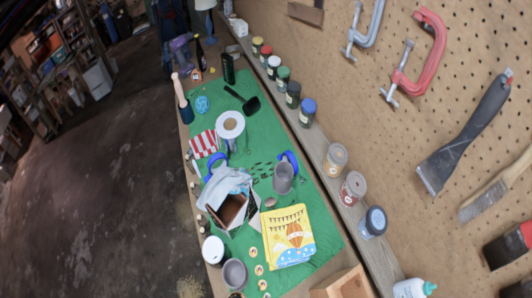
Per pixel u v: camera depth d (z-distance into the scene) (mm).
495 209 142
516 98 85
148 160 1884
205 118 966
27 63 1981
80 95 2429
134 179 1753
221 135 730
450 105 215
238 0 1085
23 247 988
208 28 1319
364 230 454
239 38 1046
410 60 275
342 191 519
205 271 1364
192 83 1128
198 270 1363
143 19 4062
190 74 1173
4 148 1361
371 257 447
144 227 1502
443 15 175
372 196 498
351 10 373
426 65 229
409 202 362
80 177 1704
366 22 347
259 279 593
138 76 2769
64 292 976
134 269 1292
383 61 342
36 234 1163
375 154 449
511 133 103
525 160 75
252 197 647
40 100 1664
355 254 630
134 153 1928
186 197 1688
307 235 566
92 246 1313
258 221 654
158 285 1259
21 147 1917
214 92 1076
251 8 936
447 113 225
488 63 123
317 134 671
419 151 310
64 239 1264
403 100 321
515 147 98
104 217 1493
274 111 1000
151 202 1636
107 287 1152
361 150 501
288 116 712
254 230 682
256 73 1177
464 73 172
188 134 912
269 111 998
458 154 196
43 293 854
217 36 1476
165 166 1853
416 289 300
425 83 242
